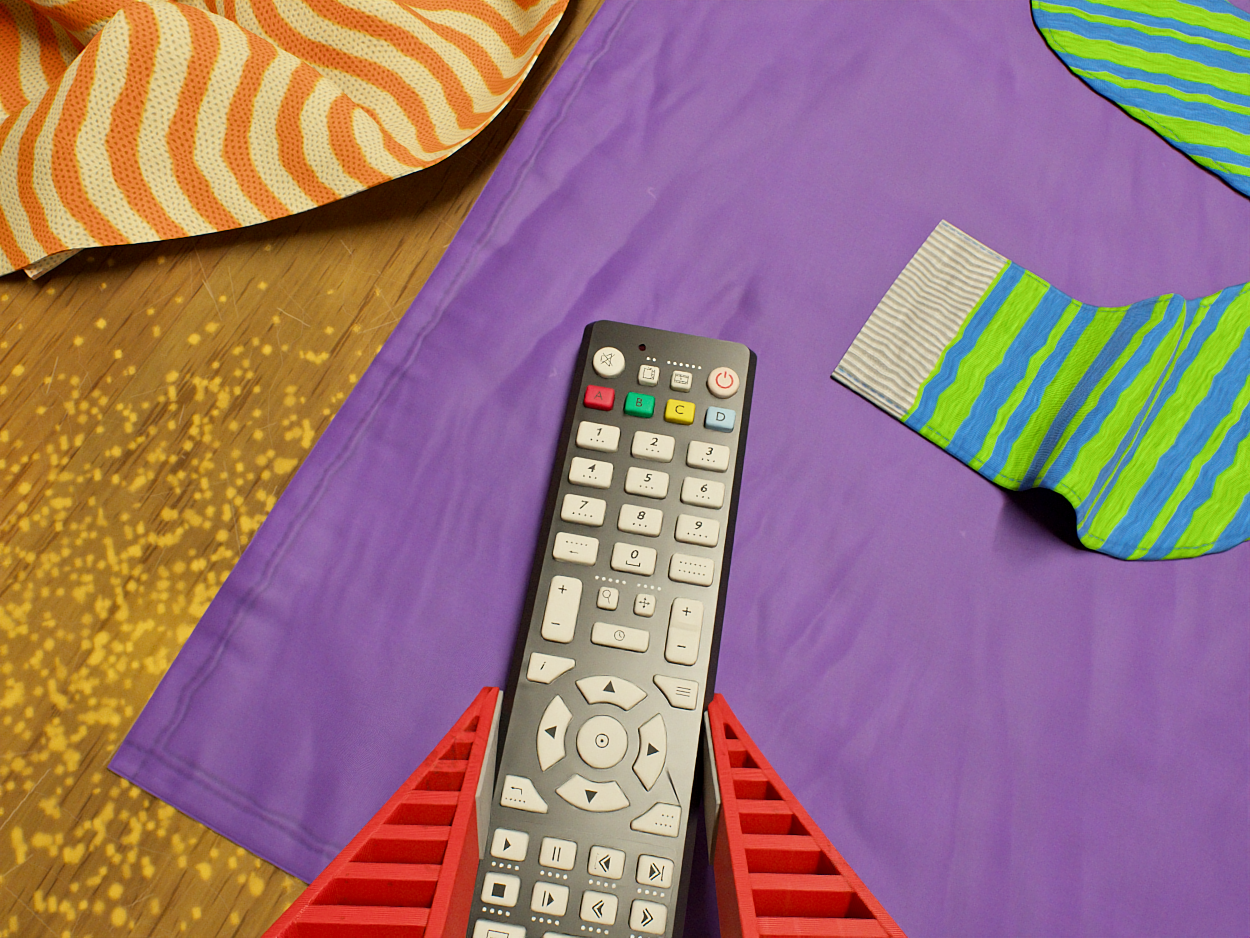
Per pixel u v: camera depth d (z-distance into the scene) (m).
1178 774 0.214
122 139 0.230
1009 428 0.238
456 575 0.222
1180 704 0.219
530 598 0.205
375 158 0.235
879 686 0.218
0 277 0.244
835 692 0.217
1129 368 0.224
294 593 0.219
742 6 0.283
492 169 0.261
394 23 0.257
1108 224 0.262
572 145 0.263
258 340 0.241
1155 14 0.285
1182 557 0.230
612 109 0.269
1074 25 0.282
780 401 0.240
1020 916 0.203
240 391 0.237
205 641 0.215
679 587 0.206
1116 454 0.221
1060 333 0.247
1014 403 0.240
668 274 0.252
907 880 0.204
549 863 0.181
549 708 0.192
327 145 0.236
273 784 0.205
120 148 0.231
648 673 0.198
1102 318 0.245
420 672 0.215
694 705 0.194
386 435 0.233
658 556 0.208
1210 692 0.221
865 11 0.284
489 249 0.251
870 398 0.240
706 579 0.205
